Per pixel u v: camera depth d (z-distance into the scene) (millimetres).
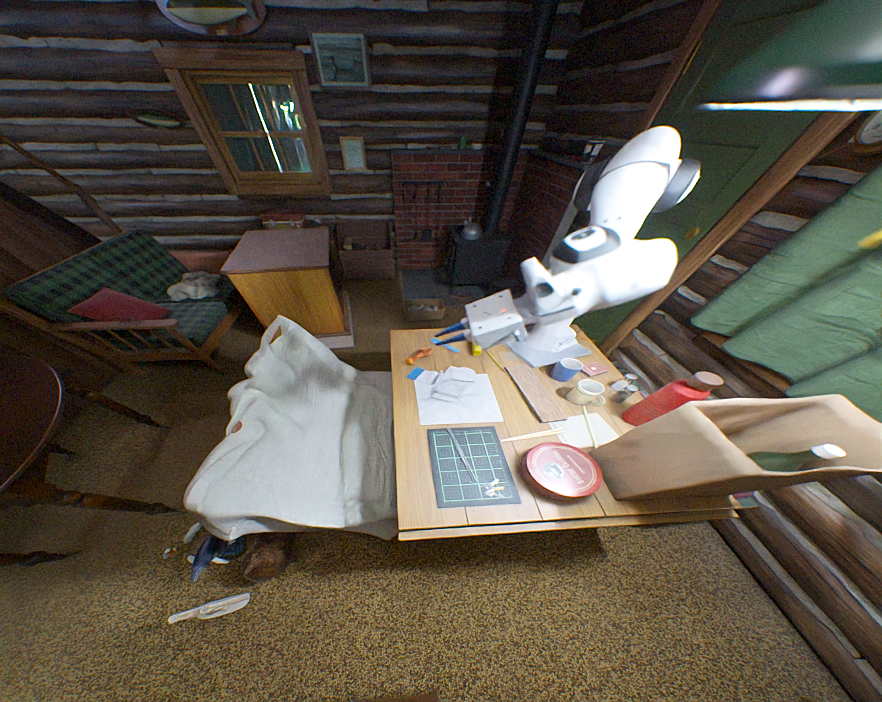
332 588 1123
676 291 1378
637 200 450
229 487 638
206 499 566
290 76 1999
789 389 864
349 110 2177
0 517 1311
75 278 1617
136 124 2185
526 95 1753
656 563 1192
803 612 1003
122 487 1418
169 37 1824
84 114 2114
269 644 1005
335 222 2932
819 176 897
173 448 1583
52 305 1494
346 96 2112
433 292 2956
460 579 1147
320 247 1799
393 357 1108
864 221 729
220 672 954
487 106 2202
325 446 1080
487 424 873
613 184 451
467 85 2111
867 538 855
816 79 144
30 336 1551
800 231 832
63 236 1743
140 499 1375
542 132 2376
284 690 925
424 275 3261
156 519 1308
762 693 927
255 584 1131
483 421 878
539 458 717
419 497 707
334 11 1778
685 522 1312
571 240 401
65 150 2298
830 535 916
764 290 934
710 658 985
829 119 829
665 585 1137
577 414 904
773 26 949
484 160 2443
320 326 2041
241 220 2874
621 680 946
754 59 178
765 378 1021
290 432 934
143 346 1779
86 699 908
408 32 1862
